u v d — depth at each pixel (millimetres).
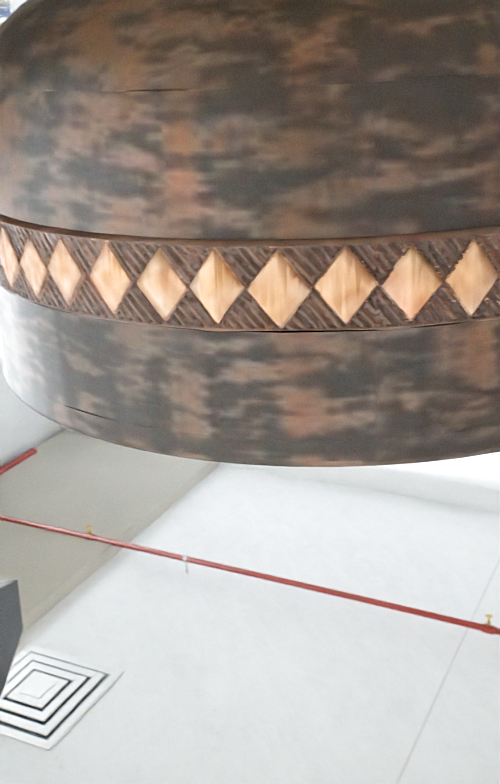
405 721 4487
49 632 5288
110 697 4748
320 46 227
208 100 232
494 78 230
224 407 255
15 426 7343
